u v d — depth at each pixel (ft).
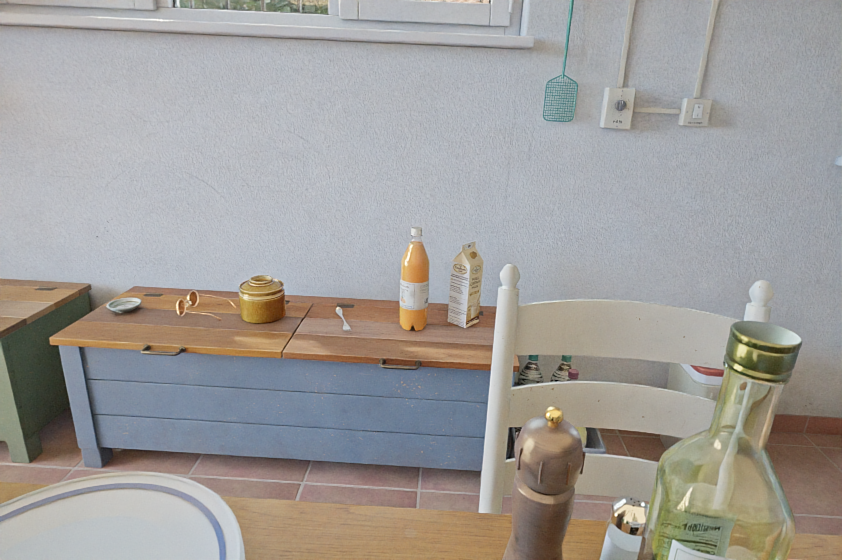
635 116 5.564
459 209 5.951
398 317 5.776
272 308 5.460
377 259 6.177
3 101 5.759
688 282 6.124
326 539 1.659
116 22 5.278
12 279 6.317
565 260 6.095
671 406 2.644
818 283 6.069
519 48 5.375
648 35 5.313
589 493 2.773
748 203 5.809
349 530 1.697
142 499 1.558
